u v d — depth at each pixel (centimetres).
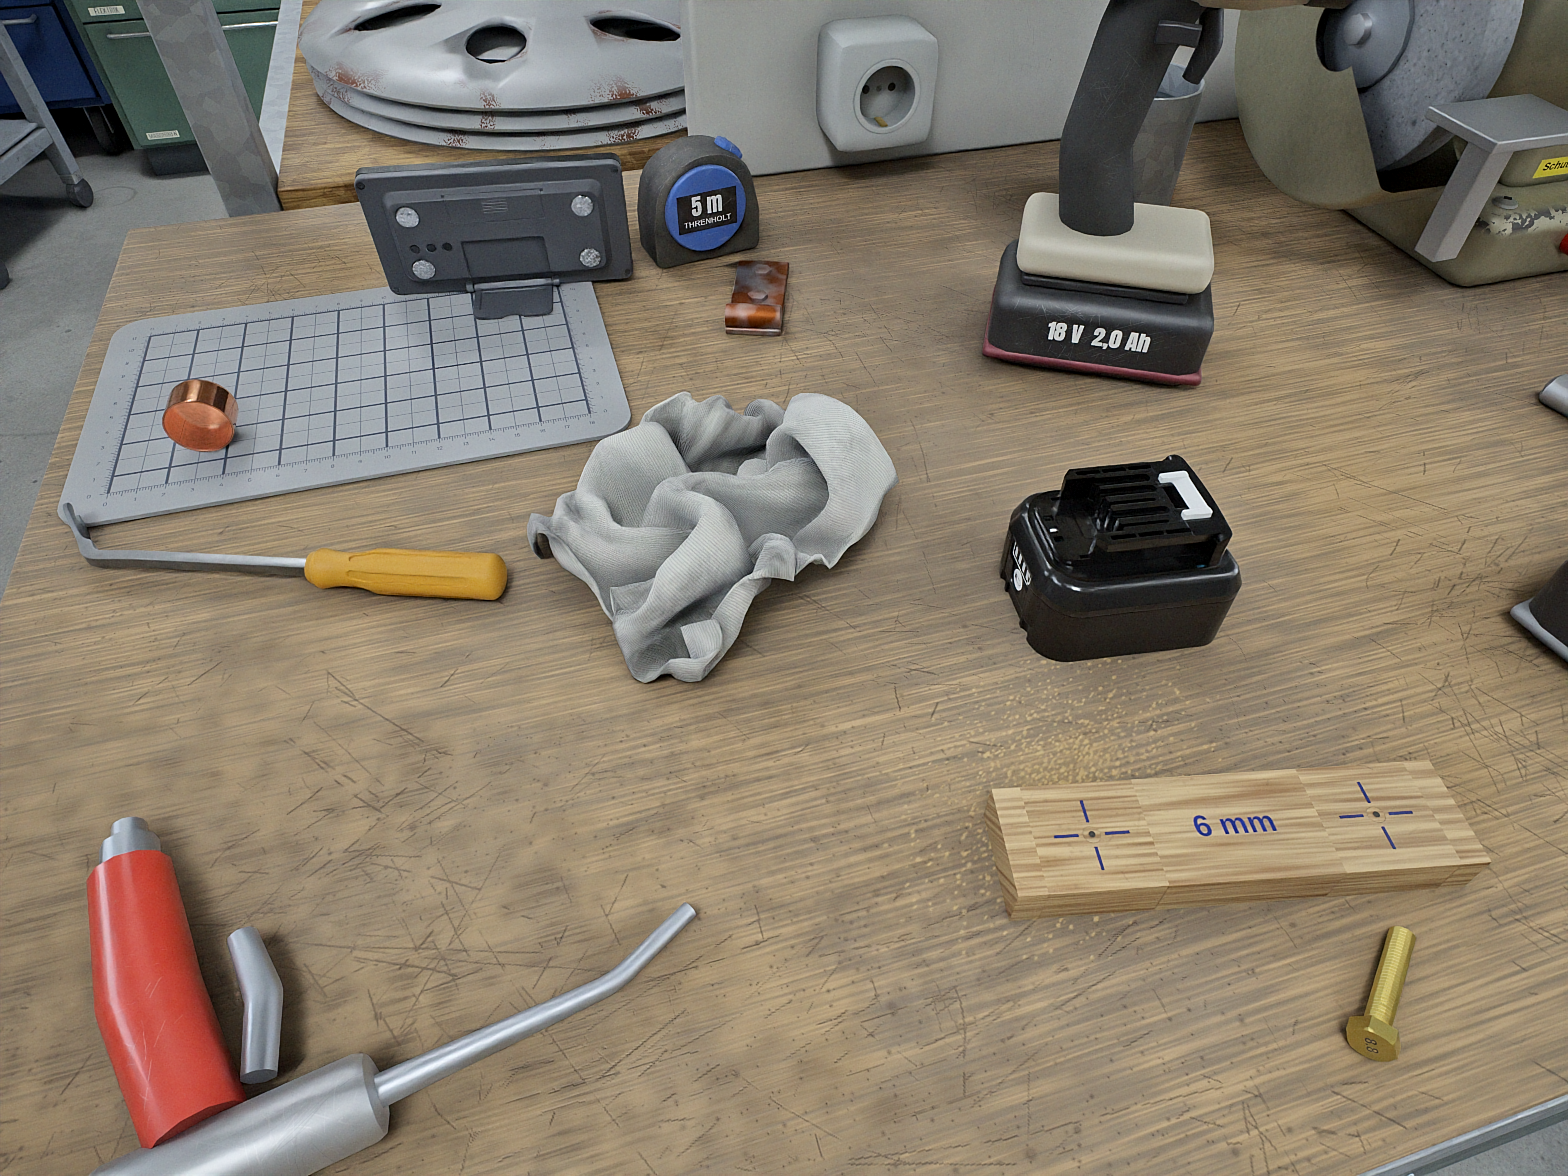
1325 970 31.6
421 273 56.9
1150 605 38.2
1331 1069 29.6
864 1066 29.5
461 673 39.5
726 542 39.1
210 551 44.1
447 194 53.9
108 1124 28.2
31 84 236.2
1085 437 50.4
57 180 267.5
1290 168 58.9
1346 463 49.2
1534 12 51.6
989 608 42.3
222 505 46.2
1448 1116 28.7
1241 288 60.8
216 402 47.1
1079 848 32.5
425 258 56.3
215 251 62.6
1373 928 32.6
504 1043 28.6
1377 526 46.1
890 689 39.2
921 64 63.5
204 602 42.0
